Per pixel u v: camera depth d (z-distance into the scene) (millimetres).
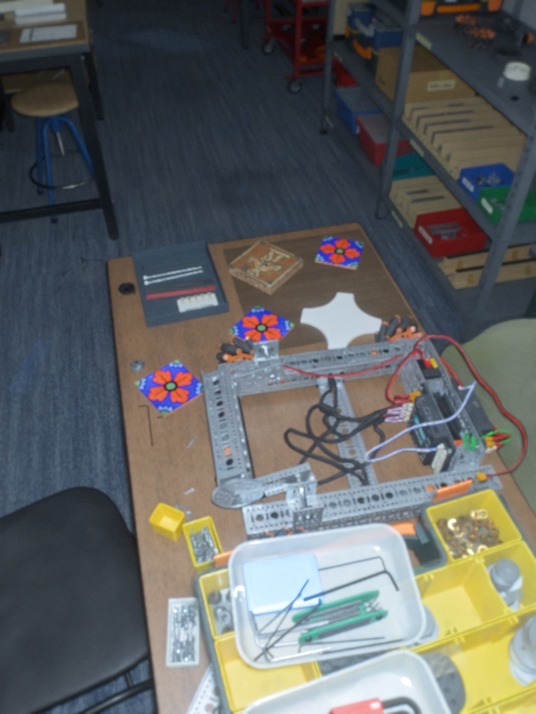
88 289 2521
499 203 2052
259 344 1128
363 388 1204
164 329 1316
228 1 4889
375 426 1070
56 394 2133
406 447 1108
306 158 3272
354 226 1583
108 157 3278
